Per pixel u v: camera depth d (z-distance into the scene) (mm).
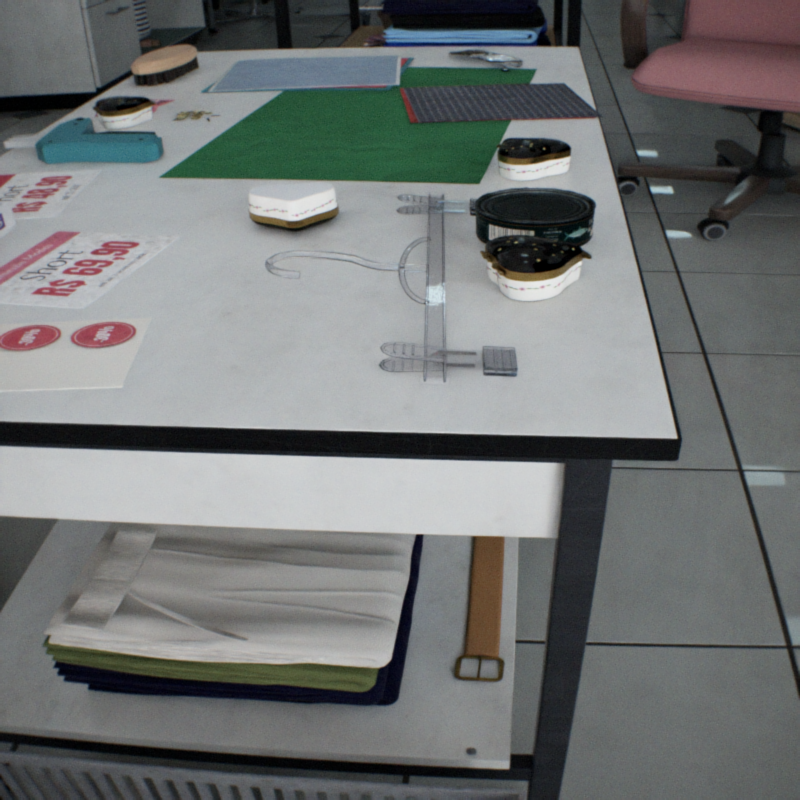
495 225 748
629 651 1159
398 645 905
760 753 1013
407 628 930
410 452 547
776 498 1413
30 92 3611
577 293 689
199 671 815
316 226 818
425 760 818
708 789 974
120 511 653
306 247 777
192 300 696
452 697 876
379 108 1165
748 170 2427
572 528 614
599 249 759
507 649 927
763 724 1049
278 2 2410
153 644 805
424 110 1142
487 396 570
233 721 855
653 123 3214
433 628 956
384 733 840
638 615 1213
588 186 892
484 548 1057
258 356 620
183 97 1262
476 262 742
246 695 832
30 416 564
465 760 813
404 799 740
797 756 1005
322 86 1271
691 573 1279
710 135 3082
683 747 1027
